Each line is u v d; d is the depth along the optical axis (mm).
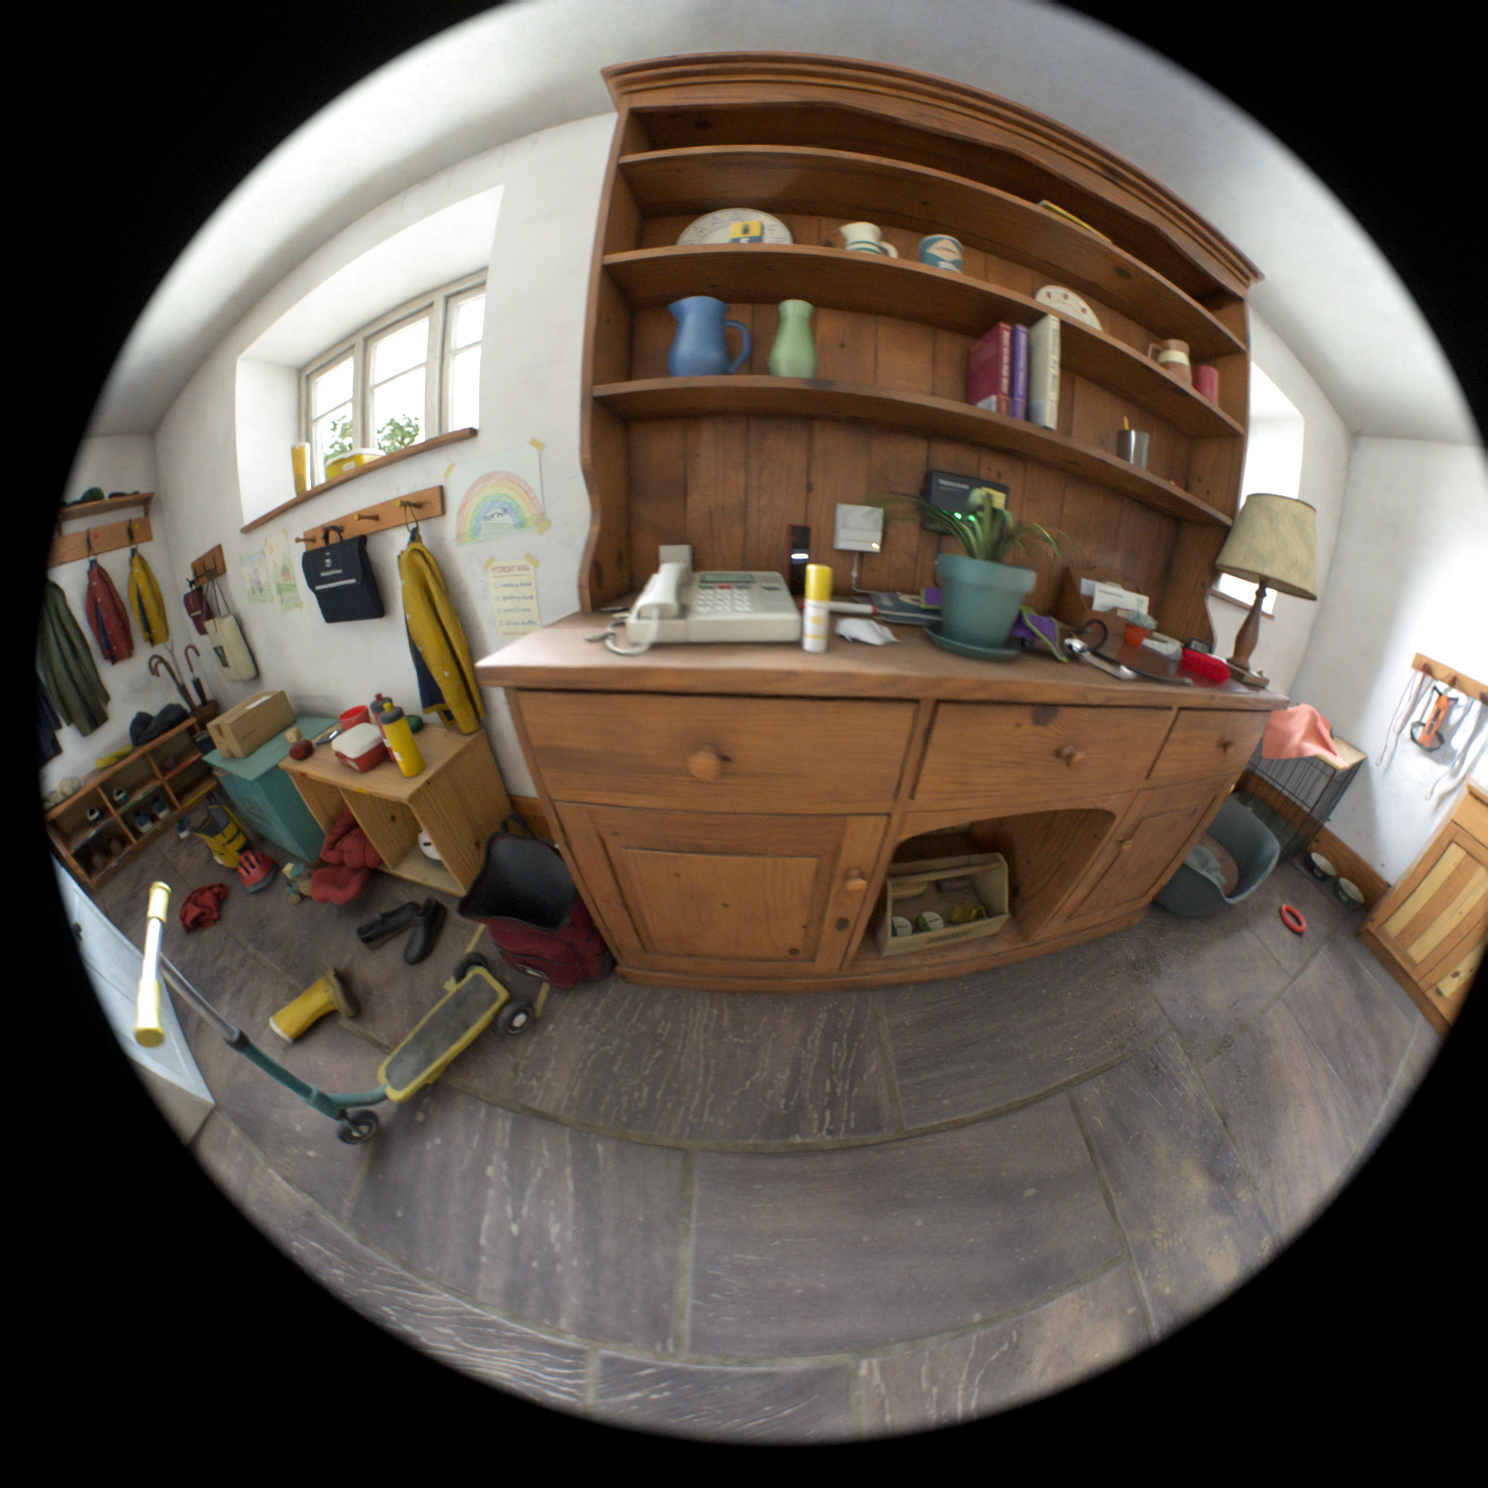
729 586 509
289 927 500
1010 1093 484
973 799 501
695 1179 364
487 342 513
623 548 704
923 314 499
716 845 532
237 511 503
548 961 609
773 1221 299
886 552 761
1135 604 715
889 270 384
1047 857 743
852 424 642
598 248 330
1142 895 750
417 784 666
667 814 491
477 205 319
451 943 710
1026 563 767
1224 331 302
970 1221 258
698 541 742
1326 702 792
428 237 343
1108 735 458
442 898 826
